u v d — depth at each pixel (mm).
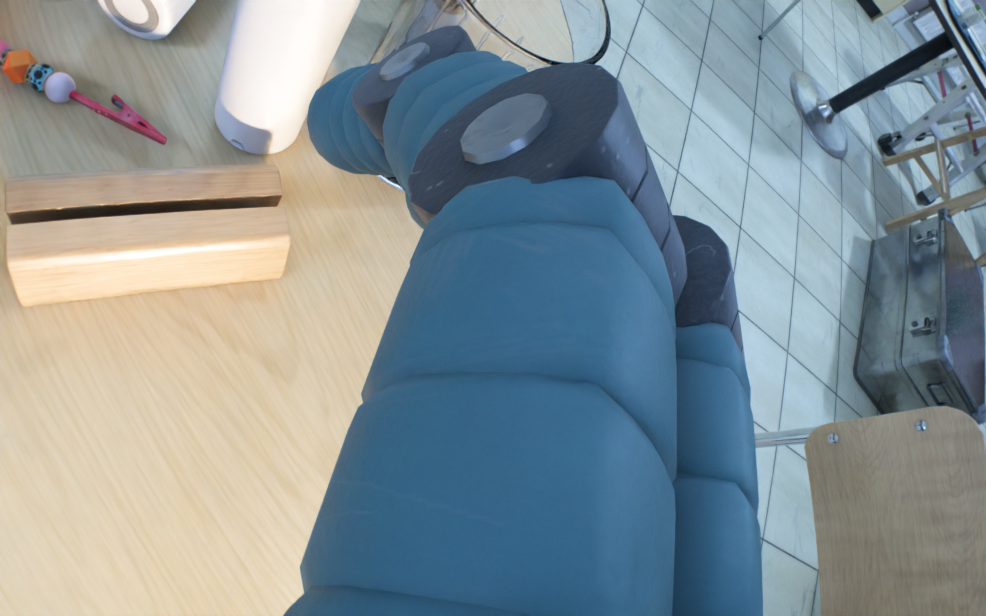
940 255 1949
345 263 315
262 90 254
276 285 292
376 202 335
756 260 1828
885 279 2145
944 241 1980
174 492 242
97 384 237
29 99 251
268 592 249
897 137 2717
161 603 225
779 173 2083
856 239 2289
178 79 294
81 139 260
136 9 266
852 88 2289
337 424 288
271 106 264
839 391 1886
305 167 318
